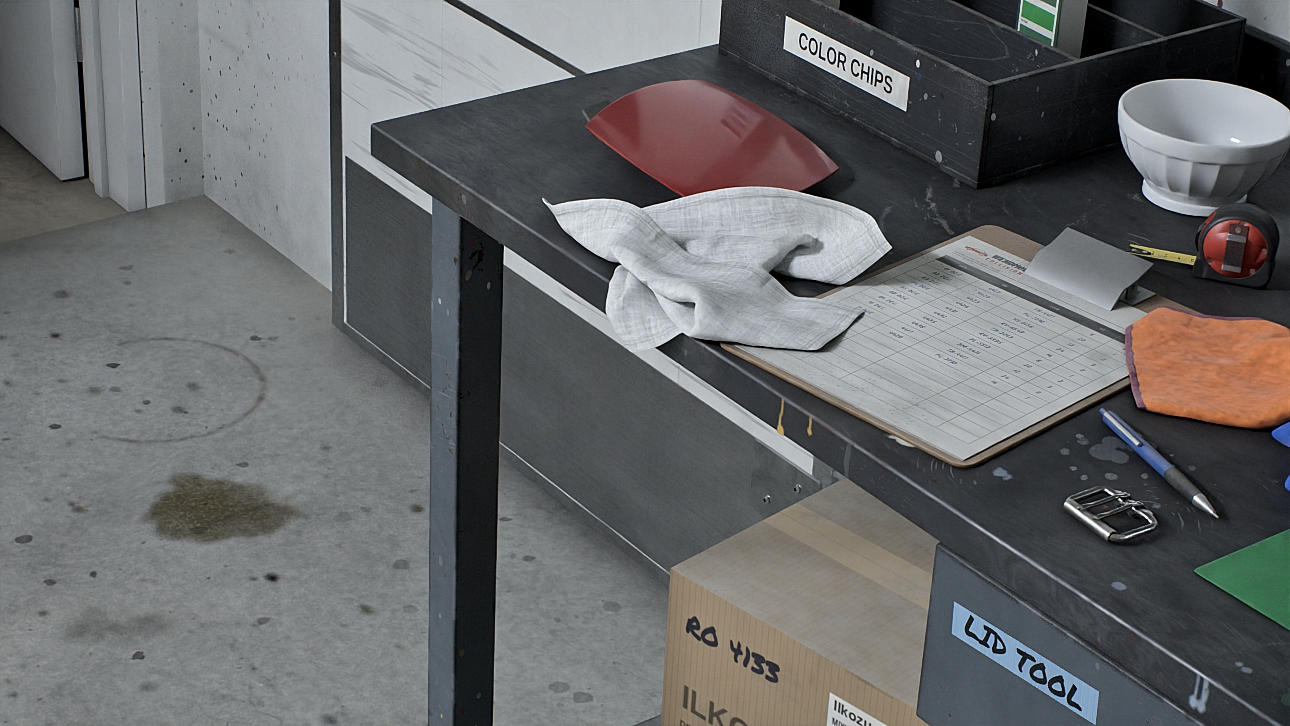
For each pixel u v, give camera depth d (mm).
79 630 3040
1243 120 2102
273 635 3050
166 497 3309
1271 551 1613
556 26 3048
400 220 3474
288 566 3182
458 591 2309
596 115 2061
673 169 2013
